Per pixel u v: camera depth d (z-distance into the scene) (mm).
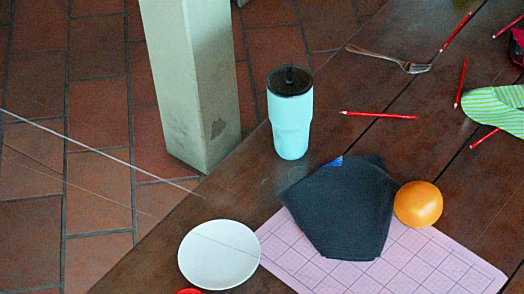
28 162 2936
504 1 2216
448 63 2070
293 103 1722
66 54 3290
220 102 2718
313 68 3219
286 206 1769
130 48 3301
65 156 2956
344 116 1962
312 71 3209
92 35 3353
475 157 1877
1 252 2698
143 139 2997
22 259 2680
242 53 3273
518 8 2198
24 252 2697
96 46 3312
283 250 1722
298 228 1757
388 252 1715
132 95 3137
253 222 1773
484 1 2217
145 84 3173
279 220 1770
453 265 1693
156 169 2908
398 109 1974
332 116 1962
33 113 3086
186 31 2395
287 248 1725
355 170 1823
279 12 3425
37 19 3421
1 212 2800
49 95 3143
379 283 1669
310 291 1660
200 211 1793
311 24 3375
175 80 2604
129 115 3077
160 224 1773
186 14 2349
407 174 1849
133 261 1715
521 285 1666
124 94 3141
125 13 3440
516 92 1998
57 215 2789
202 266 1696
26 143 2993
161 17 2426
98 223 2766
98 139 3000
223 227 1745
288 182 1839
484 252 1716
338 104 1986
